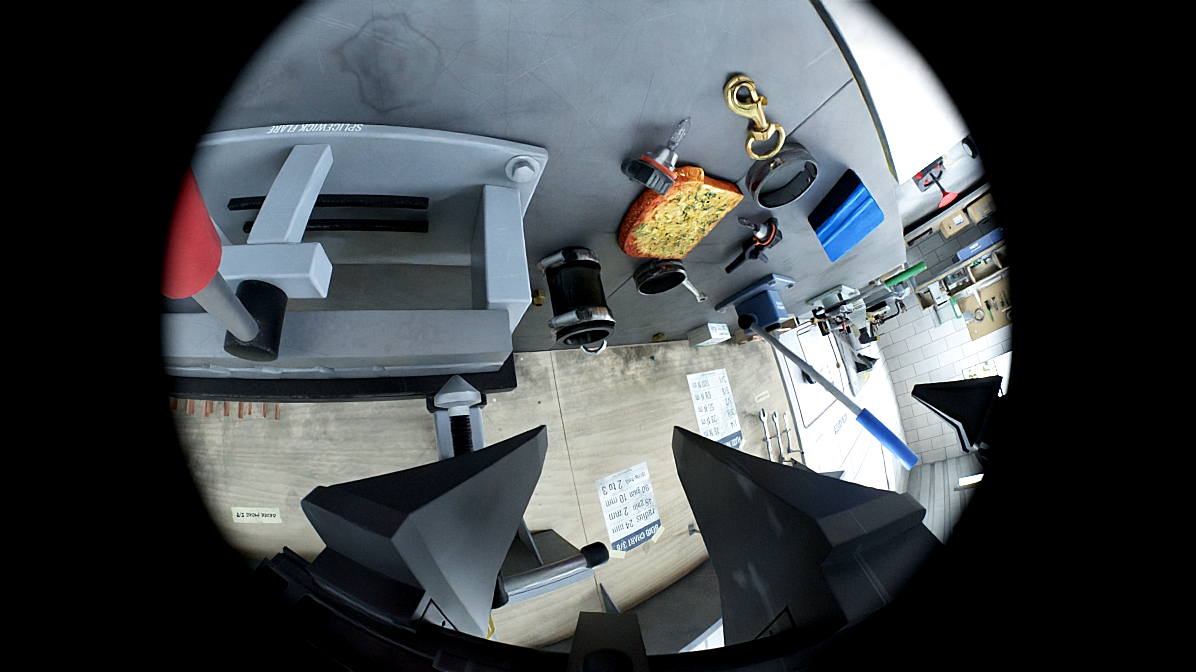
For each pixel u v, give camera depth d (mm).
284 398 115
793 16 86
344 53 76
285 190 88
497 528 64
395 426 451
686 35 107
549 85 130
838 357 1637
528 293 157
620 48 114
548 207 228
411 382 159
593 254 295
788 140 183
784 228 325
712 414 814
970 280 1762
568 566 128
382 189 152
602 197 229
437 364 143
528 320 463
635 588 496
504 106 136
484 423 533
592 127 163
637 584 503
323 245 176
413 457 444
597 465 598
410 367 142
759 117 151
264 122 81
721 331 774
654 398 742
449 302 347
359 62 84
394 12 69
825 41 96
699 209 246
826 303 751
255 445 295
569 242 283
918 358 2494
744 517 51
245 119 72
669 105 152
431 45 91
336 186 135
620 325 593
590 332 314
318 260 91
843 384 1554
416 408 483
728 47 112
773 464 56
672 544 583
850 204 228
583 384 667
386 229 177
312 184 99
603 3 89
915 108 136
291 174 92
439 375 169
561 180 203
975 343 1715
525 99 135
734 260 379
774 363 1105
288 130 90
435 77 108
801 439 992
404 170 145
